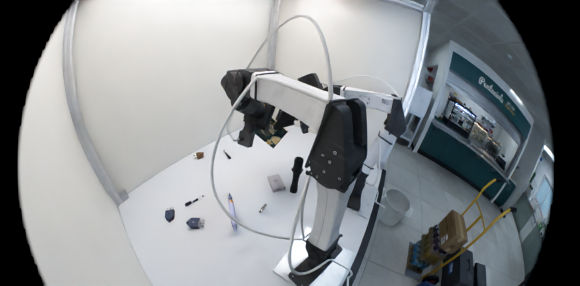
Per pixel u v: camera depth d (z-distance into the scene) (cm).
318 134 21.5
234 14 61.3
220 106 88.9
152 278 33.4
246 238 52.4
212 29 58.0
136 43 33.1
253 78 28.5
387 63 65.1
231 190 68.2
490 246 99.6
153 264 37.2
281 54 96.7
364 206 66.5
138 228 45.3
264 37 87.2
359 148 24.9
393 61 62.6
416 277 104.2
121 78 35.6
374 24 56.6
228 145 94.1
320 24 72.2
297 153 94.0
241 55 81.9
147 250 40.2
